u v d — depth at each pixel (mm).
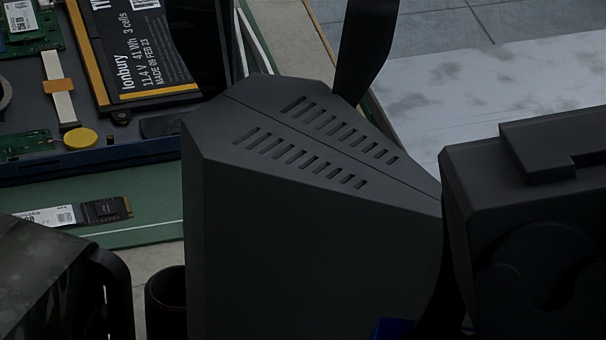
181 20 578
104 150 901
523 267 306
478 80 1050
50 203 886
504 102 1029
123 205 884
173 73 967
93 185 900
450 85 1044
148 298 672
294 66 1009
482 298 305
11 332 582
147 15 1023
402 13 2550
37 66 983
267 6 1070
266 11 1064
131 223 872
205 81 598
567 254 306
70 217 872
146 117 939
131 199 890
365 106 1055
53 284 604
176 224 872
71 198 890
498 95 1035
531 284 307
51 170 899
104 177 906
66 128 924
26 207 882
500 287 304
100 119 936
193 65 593
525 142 329
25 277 606
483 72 1058
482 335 307
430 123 1008
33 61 988
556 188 309
